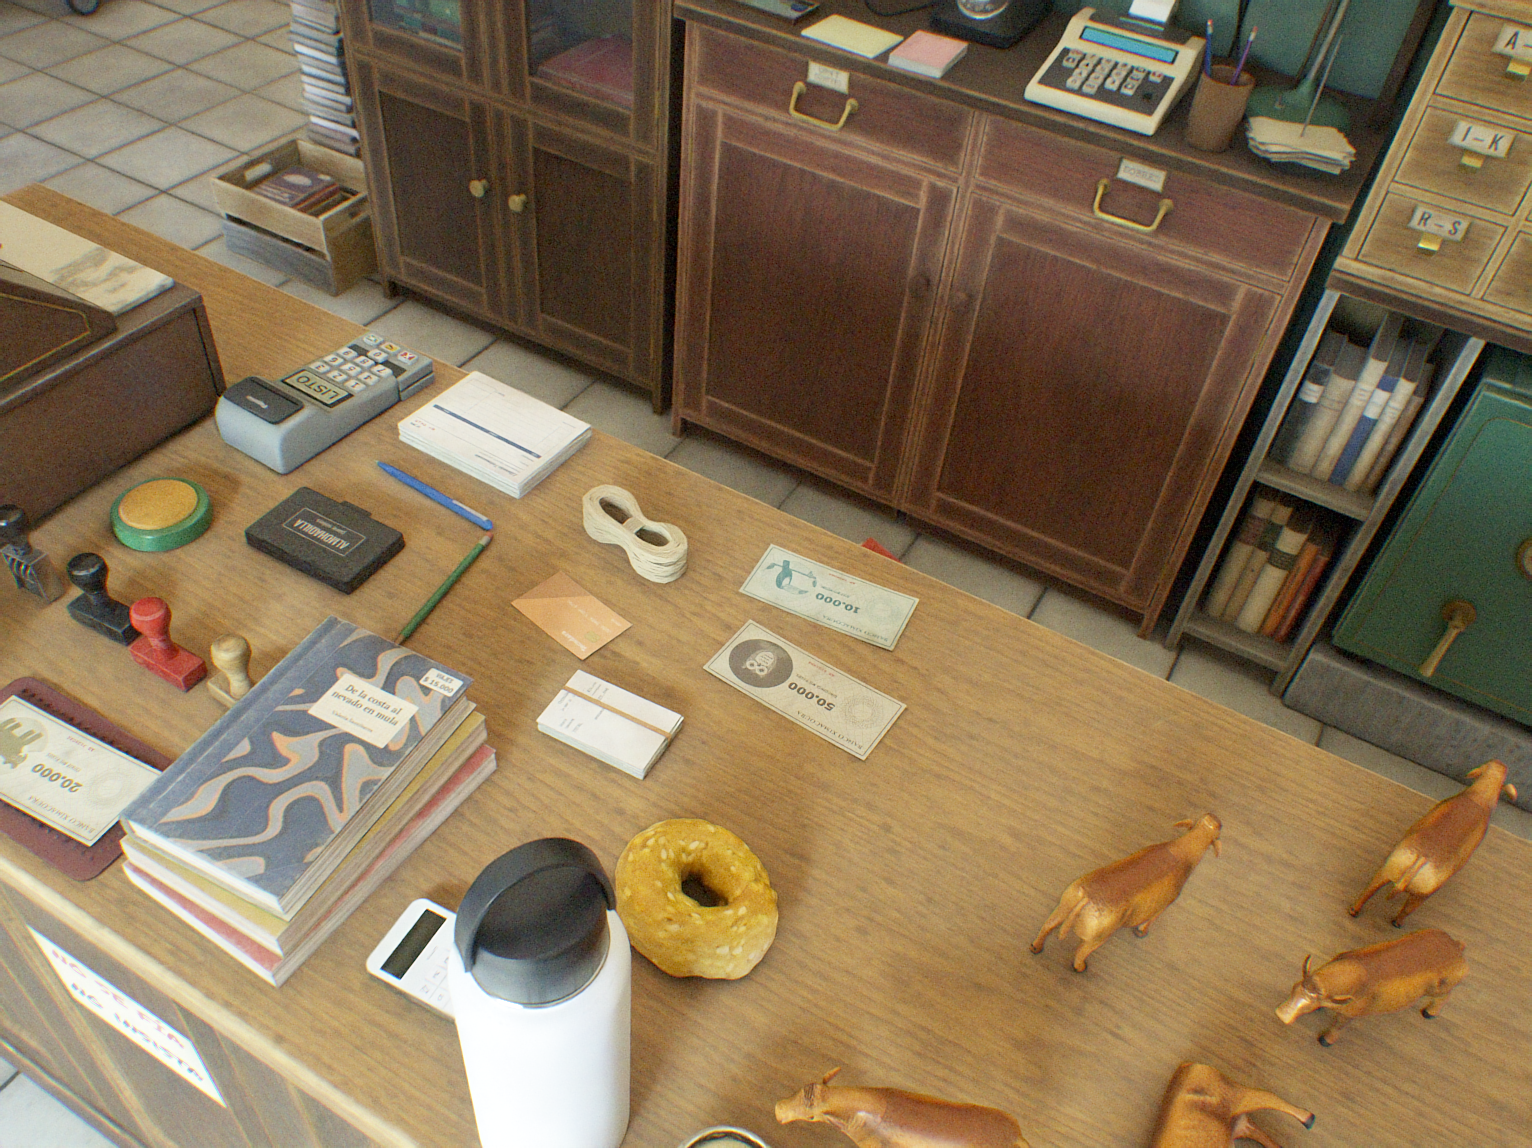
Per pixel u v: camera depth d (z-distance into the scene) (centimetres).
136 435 110.8
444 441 115.9
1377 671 219.6
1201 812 94.7
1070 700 101.7
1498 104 160.0
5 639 97.4
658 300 258.0
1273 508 215.4
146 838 79.7
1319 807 96.0
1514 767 213.9
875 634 105.1
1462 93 161.3
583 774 92.6
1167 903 83.0
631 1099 75.8
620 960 61.0
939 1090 77.8
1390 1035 82.9
